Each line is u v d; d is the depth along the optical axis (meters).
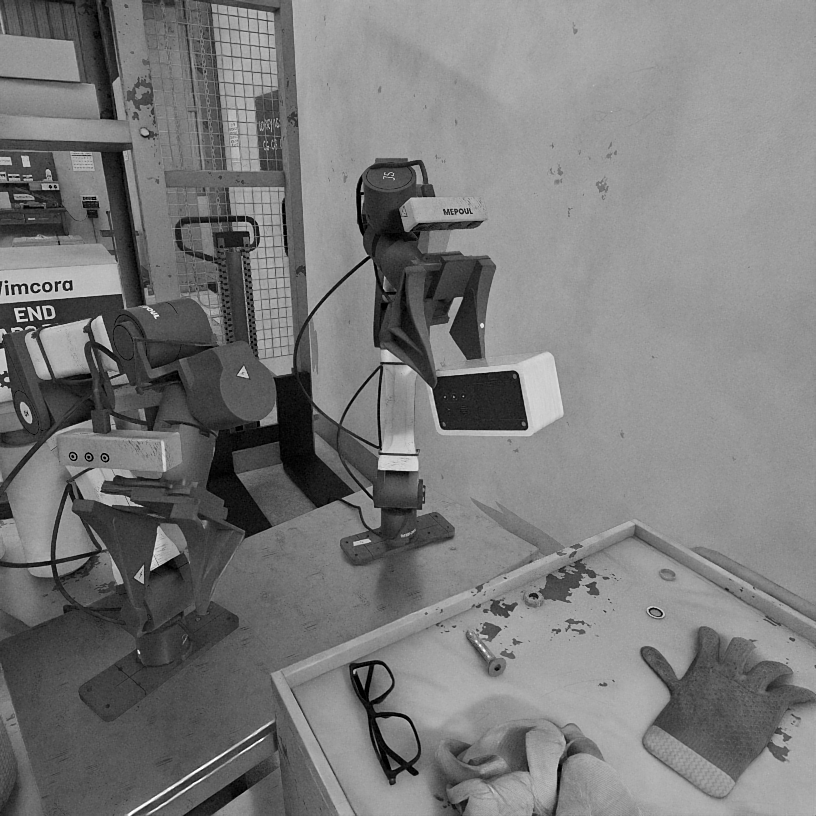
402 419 0.923
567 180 1.404
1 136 0.742
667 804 0.517
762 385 1.097
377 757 0.540
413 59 1.838
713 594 0.781
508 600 0.766
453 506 1.122
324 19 2.283
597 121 1.300
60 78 0.797
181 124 6.414
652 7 1.141
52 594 1.070
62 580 1.107
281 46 2.202
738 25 1.015
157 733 0.659
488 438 1.874
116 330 0.510
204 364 0.488
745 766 0.547
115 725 0.668
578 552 0.840
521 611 0.747
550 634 0.709
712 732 0.578
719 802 0.519
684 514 1.297
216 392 0.473
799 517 1.084
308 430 2.759
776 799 0.522
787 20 0.950
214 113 3.661
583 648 0.689
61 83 0.806
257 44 2.923
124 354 0.514
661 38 1.138
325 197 2.576
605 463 1.469
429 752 0.562
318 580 0.913
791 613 0.717
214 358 0.477
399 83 1.928
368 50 2.053
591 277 1.397
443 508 1.115
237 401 0.480
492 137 1.598
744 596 0.766
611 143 1.280
